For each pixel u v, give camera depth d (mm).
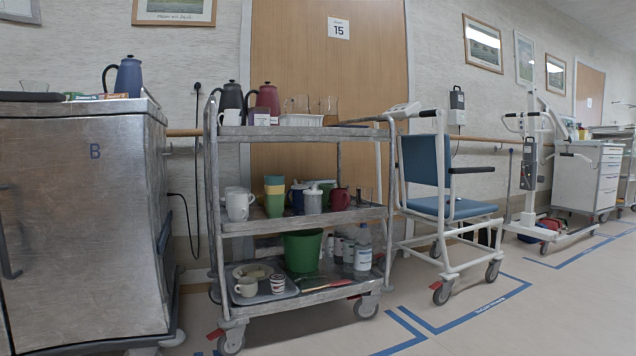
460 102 2094
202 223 1548
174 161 1454
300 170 1715
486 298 1419
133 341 752
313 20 1634
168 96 1401
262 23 1521
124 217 723
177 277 1227
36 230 627
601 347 943
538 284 1489
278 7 1542
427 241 2222
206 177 1364
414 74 1954
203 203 1539
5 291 611
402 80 1931
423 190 2138
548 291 1393
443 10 2057
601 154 2321
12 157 589
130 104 695
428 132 2098
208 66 1461
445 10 2066
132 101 697
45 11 1101
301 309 1435
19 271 612
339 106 1766
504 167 2559
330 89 1730
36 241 629
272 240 1695
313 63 1668
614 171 2502
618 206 2777
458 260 1993
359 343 1145
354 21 1739
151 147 837
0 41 1053
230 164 1574
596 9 2773
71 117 665
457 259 2014
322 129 1071
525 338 1036
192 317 1307
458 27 2139
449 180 1393
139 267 751
